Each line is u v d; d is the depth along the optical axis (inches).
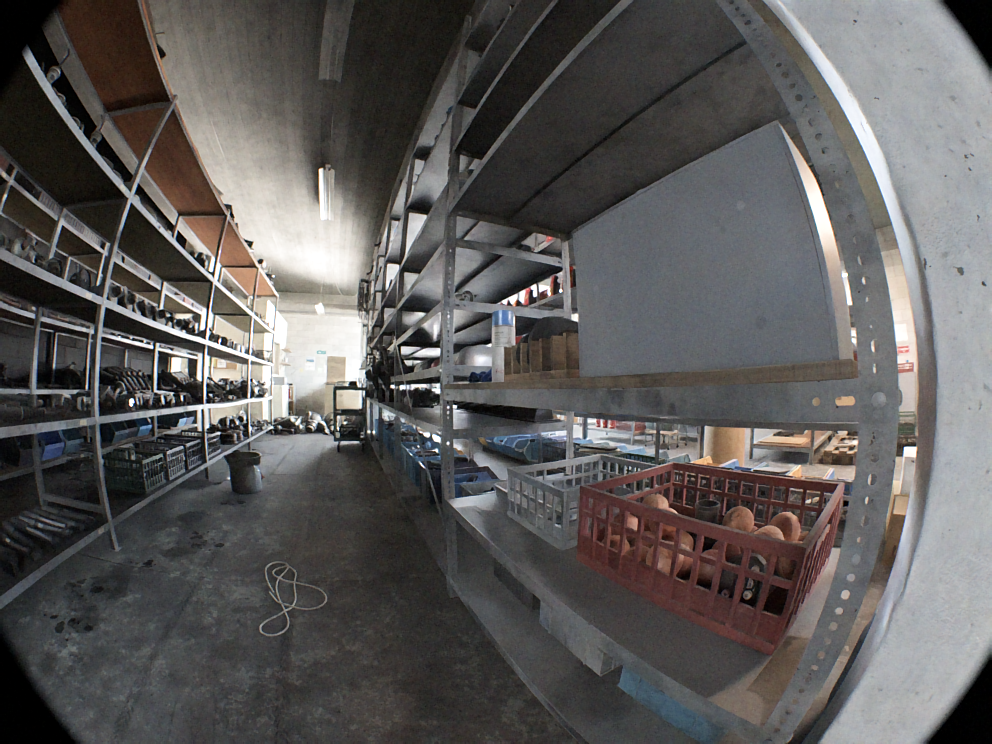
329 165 139.78
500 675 28.71
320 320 376.32
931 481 5.10
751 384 11.25
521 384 28.63
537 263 62.51
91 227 36.73
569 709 19.44
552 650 28.62
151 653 14.97
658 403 15.75
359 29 68.43
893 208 8.45
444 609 42.84
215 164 116.52
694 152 33.03
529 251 58.26
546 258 58.73
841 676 10.27
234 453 87.66
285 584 42.20
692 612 16.14
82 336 69.74
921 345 8.15
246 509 70.28
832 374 8.19
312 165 140.92
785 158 9.08
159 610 22.93
